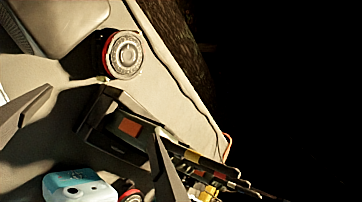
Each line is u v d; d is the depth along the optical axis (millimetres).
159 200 74
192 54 1257
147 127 216
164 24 1030
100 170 313
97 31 266
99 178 261
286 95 4189
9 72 181
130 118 236
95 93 276
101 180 258
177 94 446
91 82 275
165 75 402
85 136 234
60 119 245
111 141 263
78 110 266
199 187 529
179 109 463
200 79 1421
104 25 272
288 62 4696
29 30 106
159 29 1042
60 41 125
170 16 1024
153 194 447
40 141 225
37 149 222
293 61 5141
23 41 134
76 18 130
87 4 134
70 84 249
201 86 1472
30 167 215
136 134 213
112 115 254
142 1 905
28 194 213
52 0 113
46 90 82
